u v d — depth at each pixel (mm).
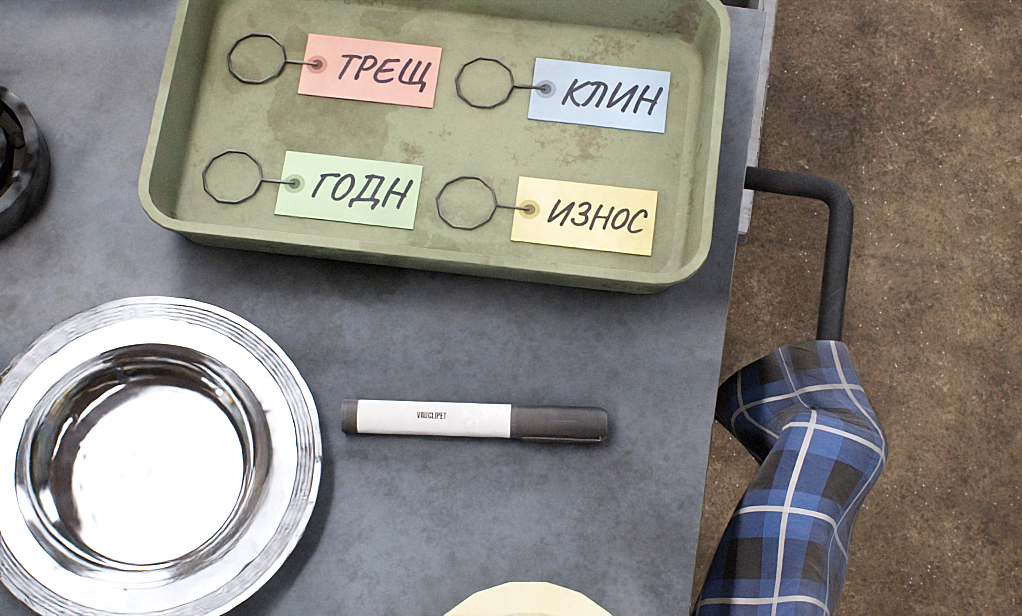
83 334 1012
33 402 998
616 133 1074
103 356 1010
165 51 1099
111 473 1002
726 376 1939
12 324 1035
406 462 1005
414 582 980
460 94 1080
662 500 996
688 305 1038
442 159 1068
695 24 1078
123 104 1086
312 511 974
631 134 1074
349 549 987
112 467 1003
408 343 1030
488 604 937
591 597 977
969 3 2105
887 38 2089
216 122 1077
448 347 1029
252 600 977
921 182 2022
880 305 1969
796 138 2042
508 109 1080
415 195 1058
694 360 1026
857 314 1965
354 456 1006
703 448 1007
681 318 1035
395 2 1098
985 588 1855
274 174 1065
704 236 1004
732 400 1123
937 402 1928
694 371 1024
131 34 1104
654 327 1033
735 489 1894
